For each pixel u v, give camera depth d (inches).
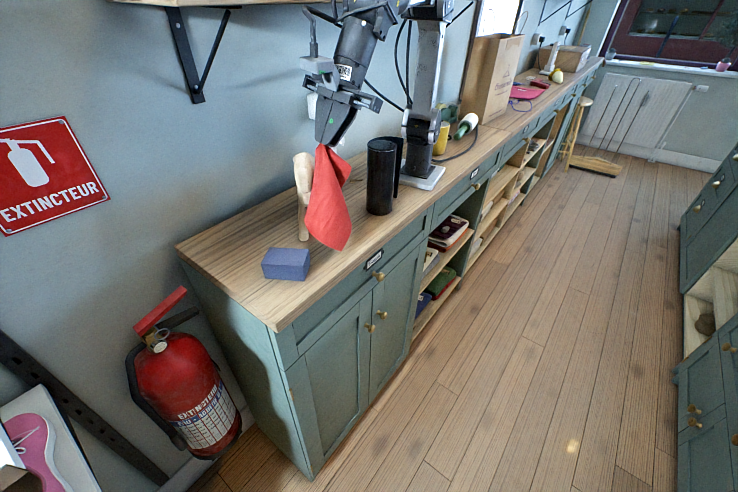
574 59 85.42
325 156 21.65
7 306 21.35
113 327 27.52
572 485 44.64
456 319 66.82
